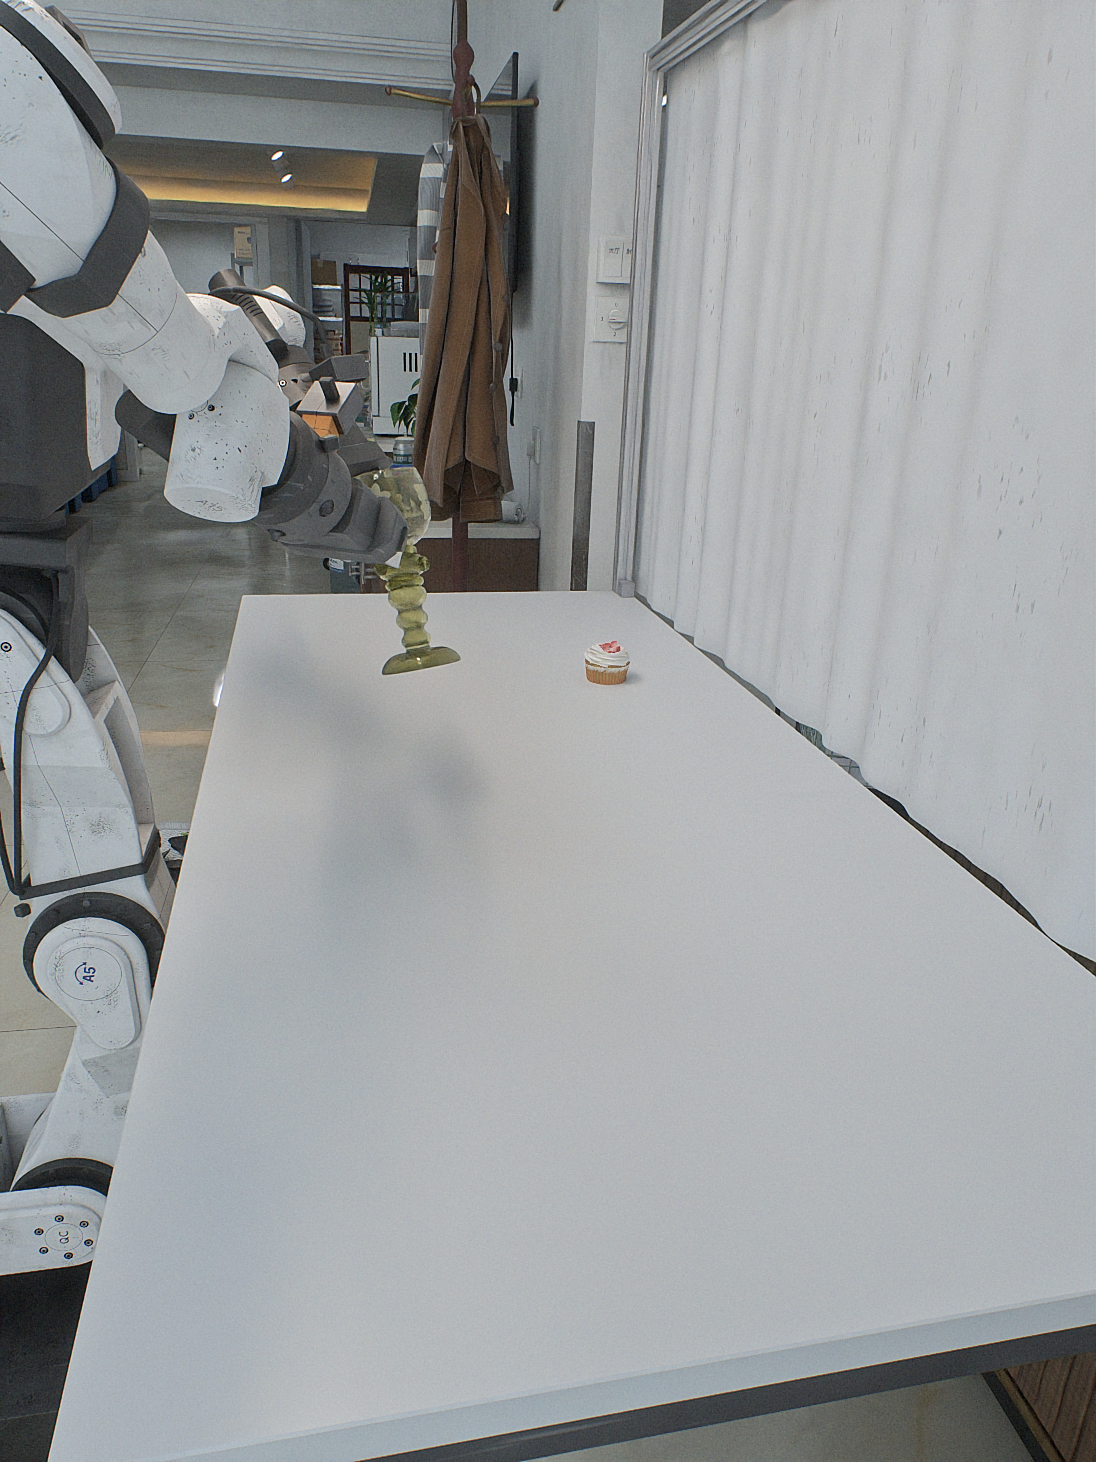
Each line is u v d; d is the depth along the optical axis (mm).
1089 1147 657
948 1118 677
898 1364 558
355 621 1764
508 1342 515
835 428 1251
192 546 6327
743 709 1416
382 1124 652
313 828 1033
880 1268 565
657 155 1769
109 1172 1232
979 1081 712
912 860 1017
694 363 1682
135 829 1105
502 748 1250
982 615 982
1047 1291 555
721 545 1609
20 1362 1181
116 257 550
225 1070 694
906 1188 619
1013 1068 727
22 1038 1975
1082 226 844
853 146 1178
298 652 1585
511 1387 493
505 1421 494
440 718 1339
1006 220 922
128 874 1117
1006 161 926
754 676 1514
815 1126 665
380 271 7140
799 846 1036
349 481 870
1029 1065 731
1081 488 856
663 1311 535
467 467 2332
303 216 8087
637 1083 697
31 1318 1233
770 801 1135
